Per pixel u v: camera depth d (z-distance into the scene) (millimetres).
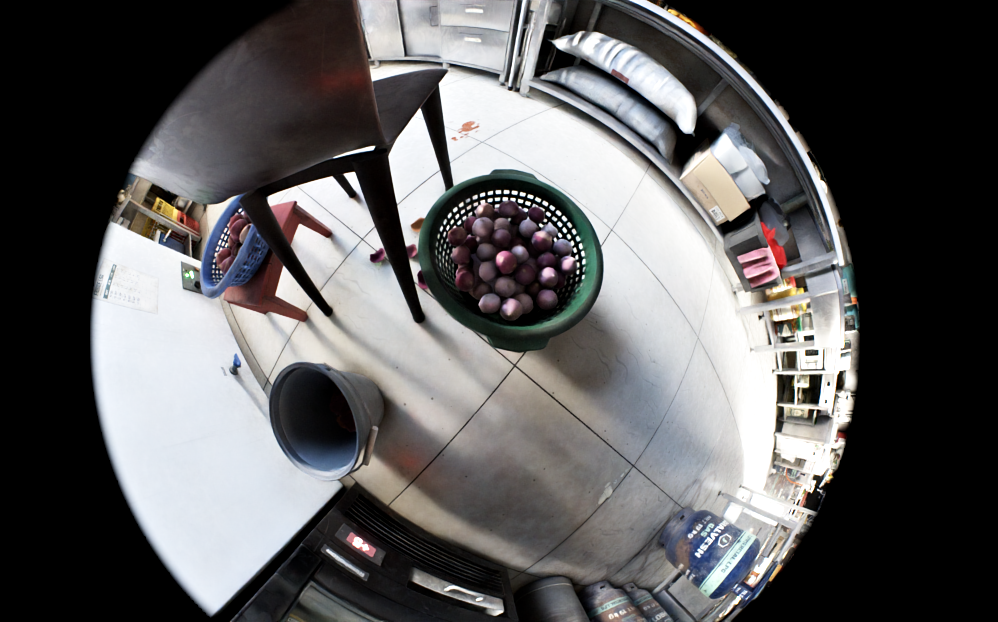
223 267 277
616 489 561
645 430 581
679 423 588
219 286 251
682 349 611
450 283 514
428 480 548
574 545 537
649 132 485
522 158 644
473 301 585
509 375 581
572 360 590
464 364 579
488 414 571
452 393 572
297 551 171
